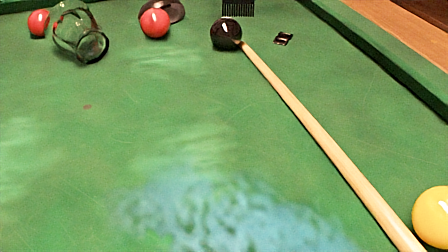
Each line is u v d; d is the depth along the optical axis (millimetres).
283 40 611
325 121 433
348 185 347
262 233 311
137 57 604
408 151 376
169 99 497
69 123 467
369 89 483
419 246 262
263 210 333
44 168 401
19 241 320
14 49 669
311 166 374
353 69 529
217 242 308
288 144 405
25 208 353
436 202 261
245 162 388
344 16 595
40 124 469
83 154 416
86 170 395
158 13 627
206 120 453
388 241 288
